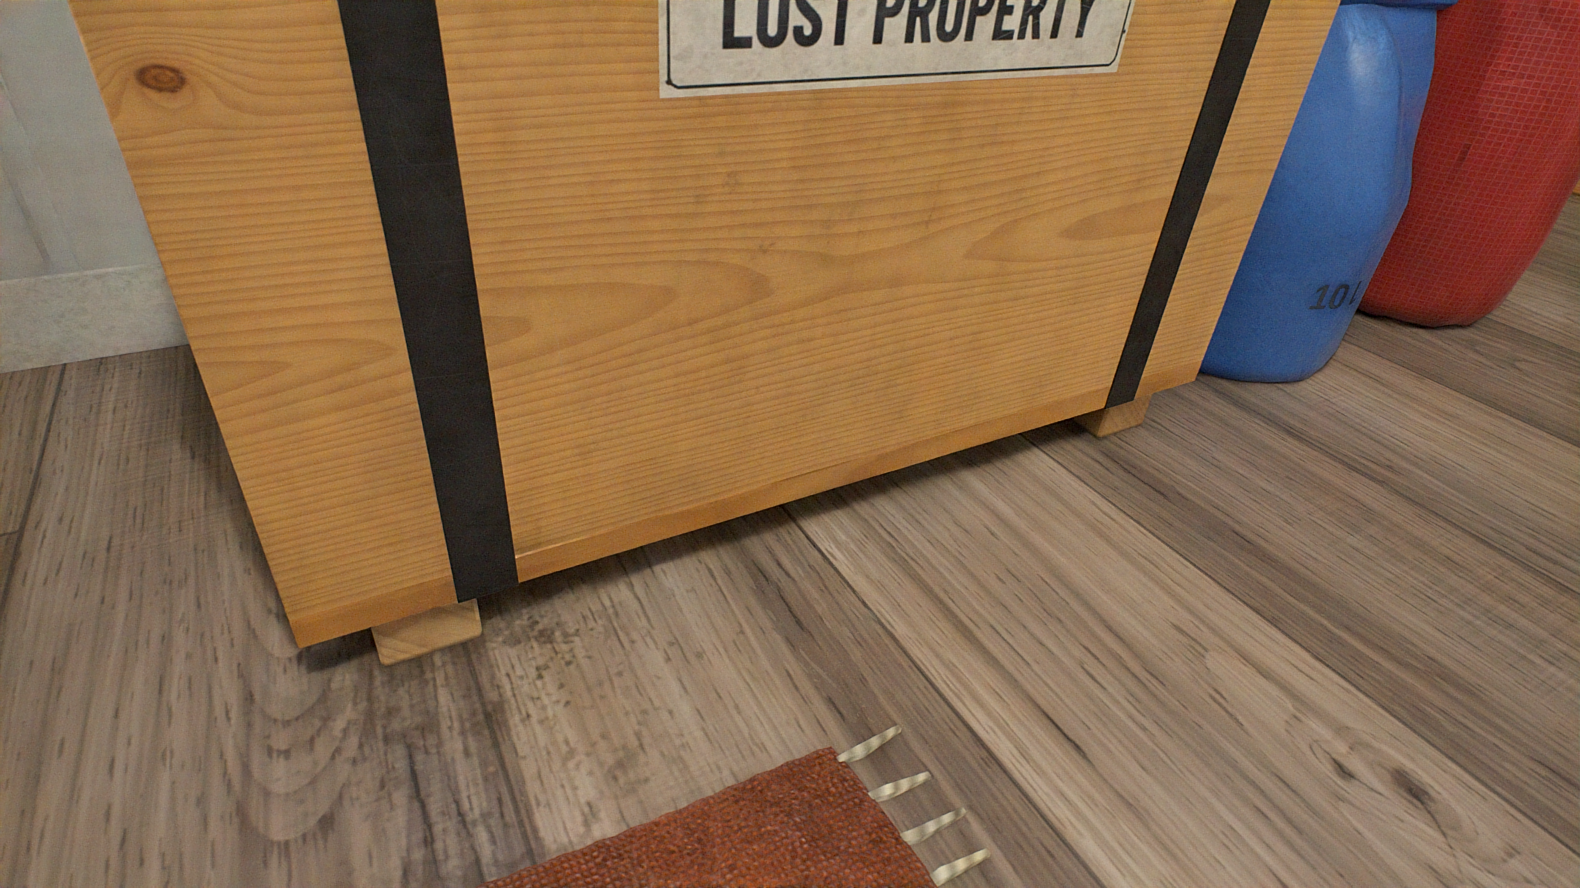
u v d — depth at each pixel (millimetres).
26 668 418
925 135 410
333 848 354
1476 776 417
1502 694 462
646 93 334
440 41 289
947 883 357
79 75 576
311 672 426
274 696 413
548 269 352
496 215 330
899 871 352
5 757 379
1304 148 640
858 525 548
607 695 426
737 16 335
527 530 416
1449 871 375
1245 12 471
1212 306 611
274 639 442
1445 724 443
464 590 414
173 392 627
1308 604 512
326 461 348
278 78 274
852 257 427
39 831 352
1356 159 646
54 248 623
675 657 448
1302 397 726
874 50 373
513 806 374
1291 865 373
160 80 260
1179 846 377
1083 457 629
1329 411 709
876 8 363
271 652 435
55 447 565
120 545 493
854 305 444
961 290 477
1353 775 413
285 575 365
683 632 463
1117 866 368
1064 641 475
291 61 273
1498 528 588
